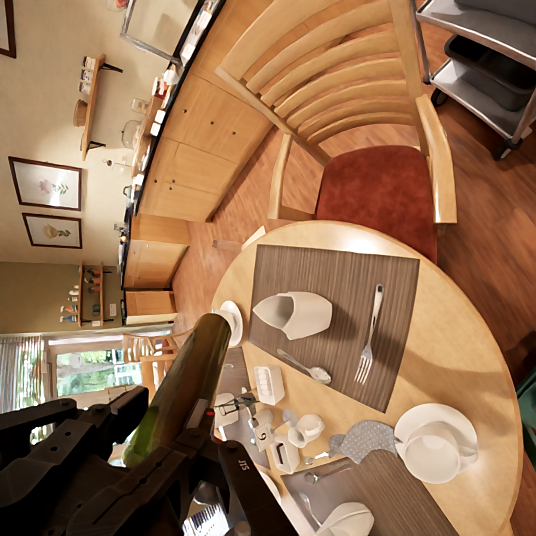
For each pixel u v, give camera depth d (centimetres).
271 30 32.2
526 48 21.4
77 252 245.8
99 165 171.5
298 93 48.2
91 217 215.8
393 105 40.1
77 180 168.7
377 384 35.1
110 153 168.2
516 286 53.0
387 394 33.3
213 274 227.4
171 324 332.9
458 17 30.1
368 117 49.6
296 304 36.7
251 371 63.7
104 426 6.7
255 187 178.3
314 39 32.1
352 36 102.8
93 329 239.6
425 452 24.7
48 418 5.4
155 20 95.2
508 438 17.0
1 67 66.2
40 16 60.1
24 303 183.4
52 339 203.5
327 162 75.2
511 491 14.8
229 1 71.5
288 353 52.6
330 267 44.7
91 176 175.6
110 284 290.1
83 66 96.7
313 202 133.1
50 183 152.3
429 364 28.5
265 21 30.4
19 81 78.5
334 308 43.6
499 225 58.2
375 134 99.8
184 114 122.4
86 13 72.0
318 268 47.0
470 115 61.9
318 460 42.9
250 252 65.5
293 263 52.5
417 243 50.0
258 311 42.8
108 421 7.2
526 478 38.3
